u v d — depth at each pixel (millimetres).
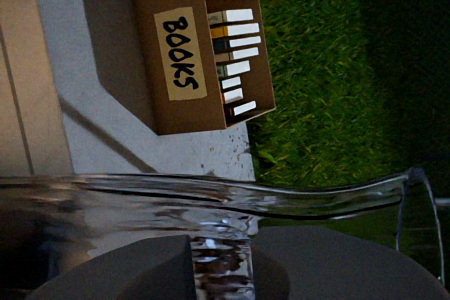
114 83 1526
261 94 1858
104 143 1478
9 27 308
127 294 104
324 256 109
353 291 91
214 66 1542
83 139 1414
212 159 1926
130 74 1586
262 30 1808
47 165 324
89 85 1444
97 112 1463
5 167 300
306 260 108
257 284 125
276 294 114
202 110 1588
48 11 1343
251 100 1878
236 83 1717
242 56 1629
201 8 1522
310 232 136
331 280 96
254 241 129
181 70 1590
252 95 1873
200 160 1862
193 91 1587
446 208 1471
